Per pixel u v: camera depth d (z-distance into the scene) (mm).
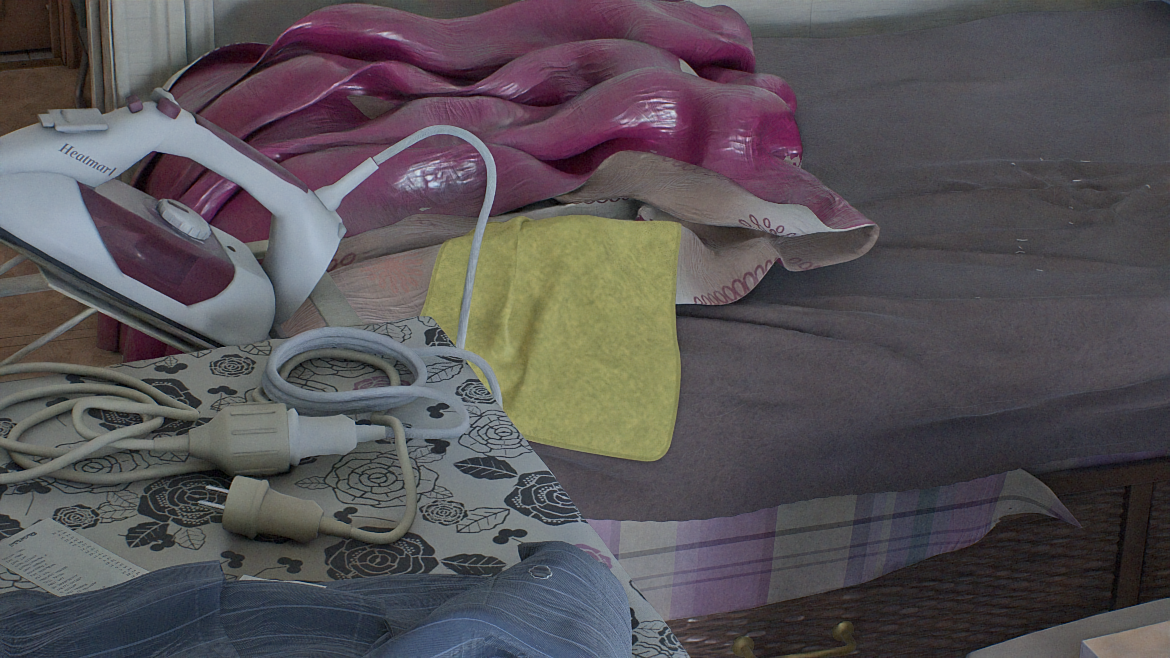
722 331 2832
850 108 3347
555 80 3199
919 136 3275
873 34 3596
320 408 1966
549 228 2828
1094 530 3005
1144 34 3604
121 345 3277
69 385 2004
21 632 1681
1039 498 2941
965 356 2873
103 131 2082
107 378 2027
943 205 3148
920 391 2864
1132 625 2427
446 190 3032
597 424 2767
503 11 3354
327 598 1705
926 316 2898
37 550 1827
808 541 2889
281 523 1829
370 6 3309
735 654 2937
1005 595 3010
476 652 1601
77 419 1899
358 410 1975
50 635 1671
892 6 3730
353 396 1964
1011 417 2920
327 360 2065
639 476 2795
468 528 1866
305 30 3285
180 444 1900
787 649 2956
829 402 2829
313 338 2048
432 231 2894
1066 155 3271
